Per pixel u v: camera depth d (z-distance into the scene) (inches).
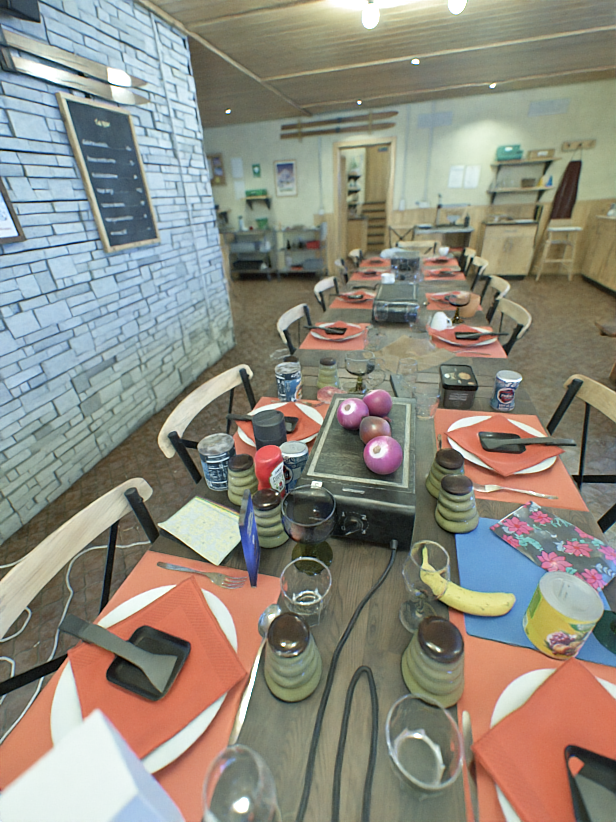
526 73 174.68
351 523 27.51
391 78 168.86
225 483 35.04
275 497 28.23
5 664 51.37
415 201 242.91
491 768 16.71
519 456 36.66
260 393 118.58
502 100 207.70
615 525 66.00
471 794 16.49
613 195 216.38
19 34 63.99
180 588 25.50
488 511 31.29
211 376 132.29
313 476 29.61
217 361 144.42
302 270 263.58
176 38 105.52
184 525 31.22
